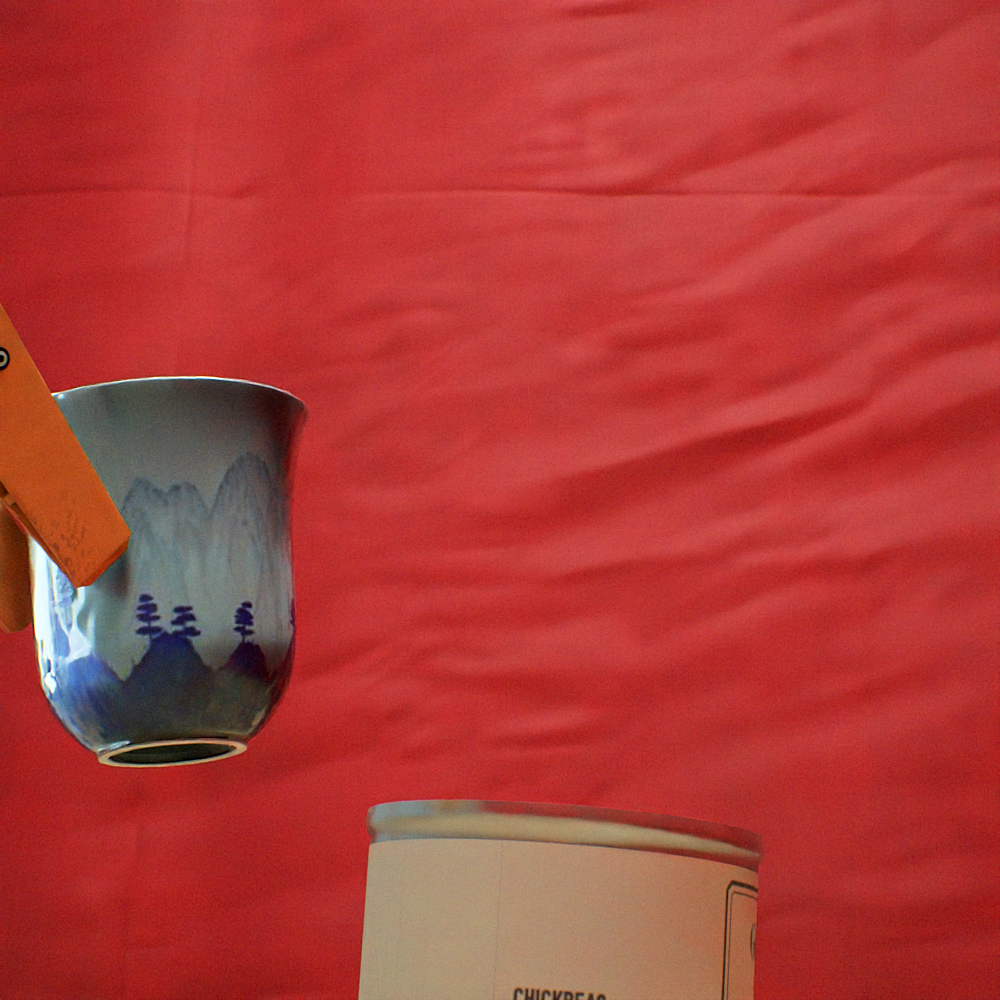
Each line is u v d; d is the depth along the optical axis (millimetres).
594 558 1149
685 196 1174
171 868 1167
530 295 1175
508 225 1183
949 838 1084
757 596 1128
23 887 1165
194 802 1172
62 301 1224
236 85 1237
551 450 1160
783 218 1161
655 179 1179
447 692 1143
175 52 1239
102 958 1157
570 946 407
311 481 1183
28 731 1180
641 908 411
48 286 1228
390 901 425
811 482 1134
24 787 1175
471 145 1195
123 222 1224
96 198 1230
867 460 1130
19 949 1159
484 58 1203
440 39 1212
